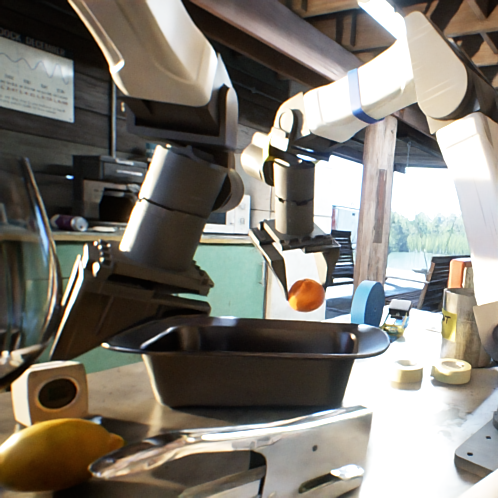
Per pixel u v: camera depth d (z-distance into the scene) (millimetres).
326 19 2574
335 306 5056
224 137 373
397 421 448
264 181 616
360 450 325
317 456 288
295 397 445
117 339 412
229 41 2160
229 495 238
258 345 526
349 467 338
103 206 2079
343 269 5686
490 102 456
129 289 348
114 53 291
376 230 3285
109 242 385
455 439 422
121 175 2073
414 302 4386
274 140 566
